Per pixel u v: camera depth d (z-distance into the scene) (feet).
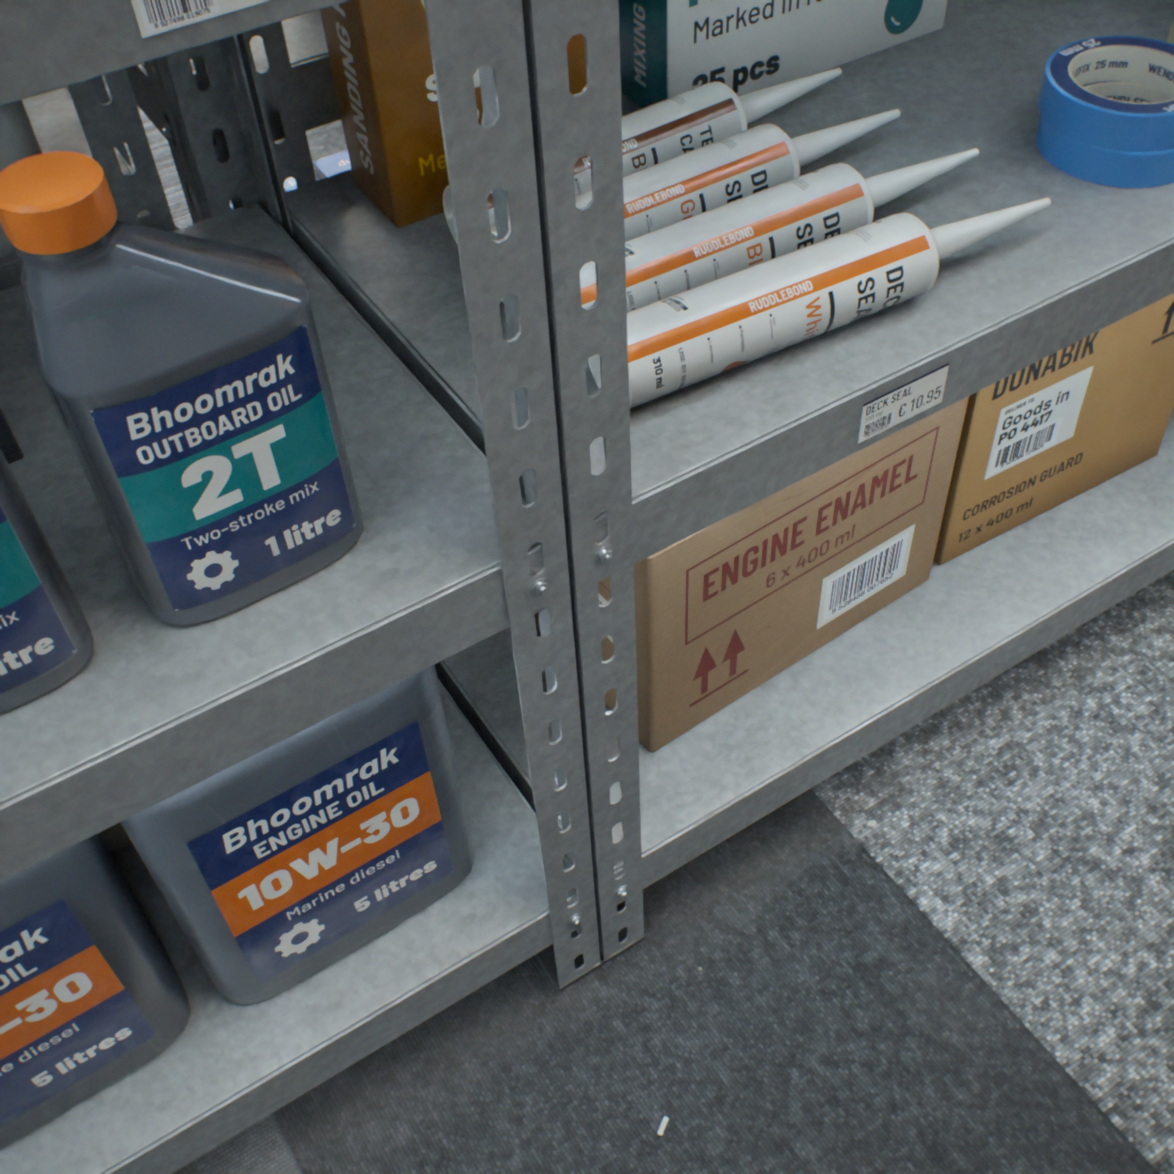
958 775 3.720
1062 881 3.485
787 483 2.489
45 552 1.916
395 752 2.613
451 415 2.530
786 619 3.328
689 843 3.237
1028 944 3.370
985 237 2.632
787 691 3.452
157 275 1.722
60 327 1.699
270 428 1.936
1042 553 3.742
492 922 3.042
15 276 2.856
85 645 2.048
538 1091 3.170
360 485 2.321
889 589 3.576
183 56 2.681
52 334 1.707
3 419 2.333
